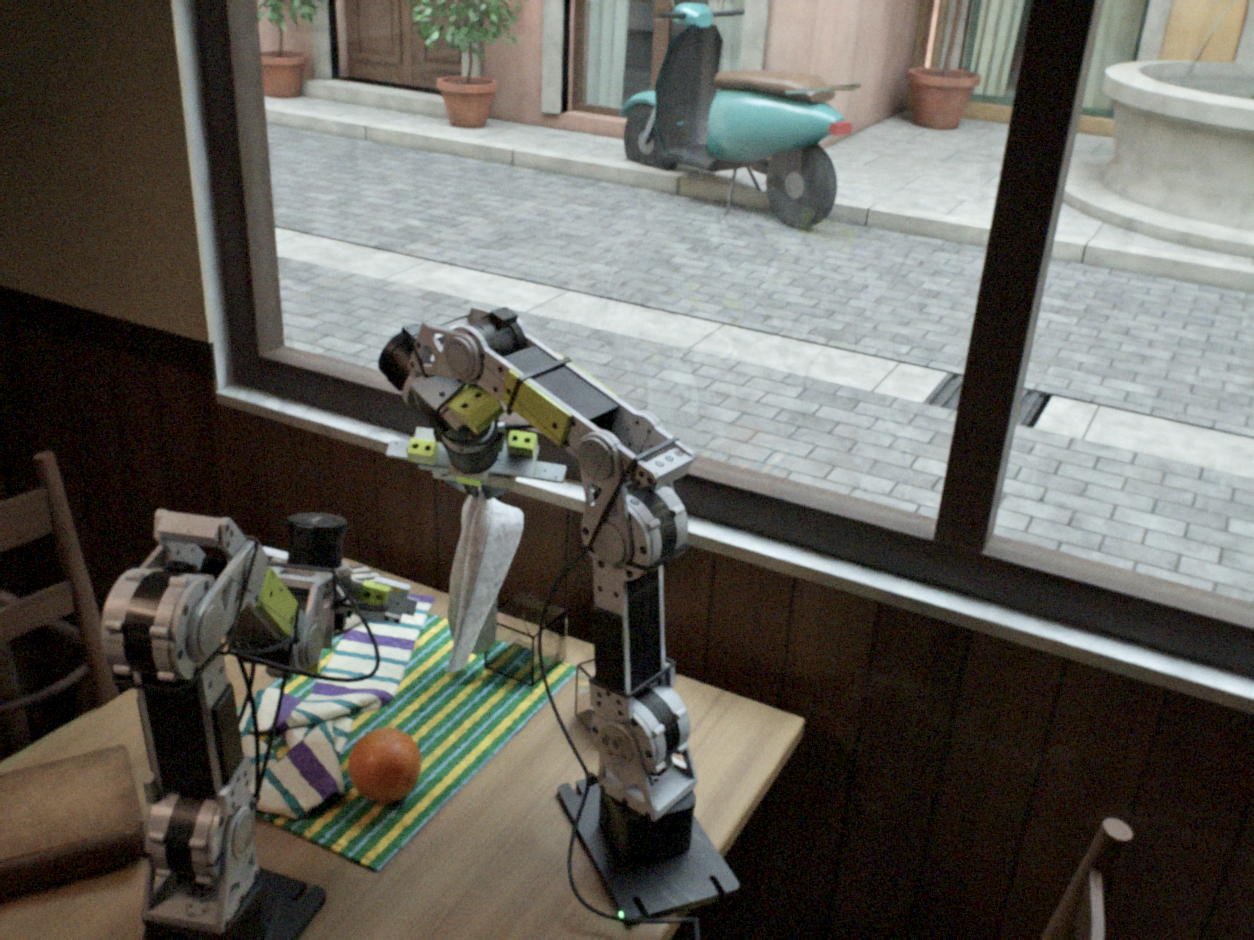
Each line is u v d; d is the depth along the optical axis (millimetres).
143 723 1048
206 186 1795
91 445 2118
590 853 1297
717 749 1471
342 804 1351
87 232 1916
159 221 1830
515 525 1469
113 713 1480
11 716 2096
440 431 1252
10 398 2180
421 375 1267
